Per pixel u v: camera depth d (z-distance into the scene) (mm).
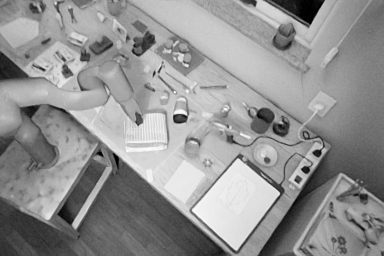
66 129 1546
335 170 1530
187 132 1379
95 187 1853
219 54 1528
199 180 1280
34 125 1222
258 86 1494
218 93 1489
